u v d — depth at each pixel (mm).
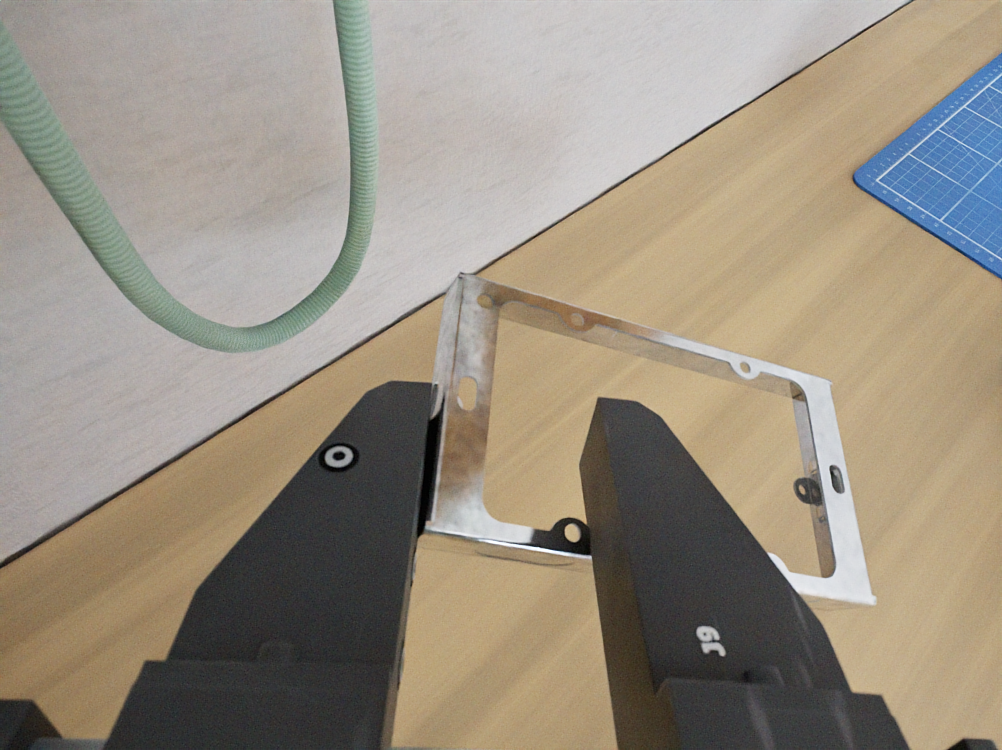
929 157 465
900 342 366
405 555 111
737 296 371
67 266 183
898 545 296
